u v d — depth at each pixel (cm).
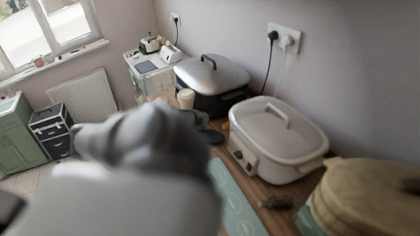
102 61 216.9
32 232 16.2
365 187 33.4
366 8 38.0
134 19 191.7
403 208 30.1
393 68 37.4
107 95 231.6
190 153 22.1
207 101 83.8
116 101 247.8
